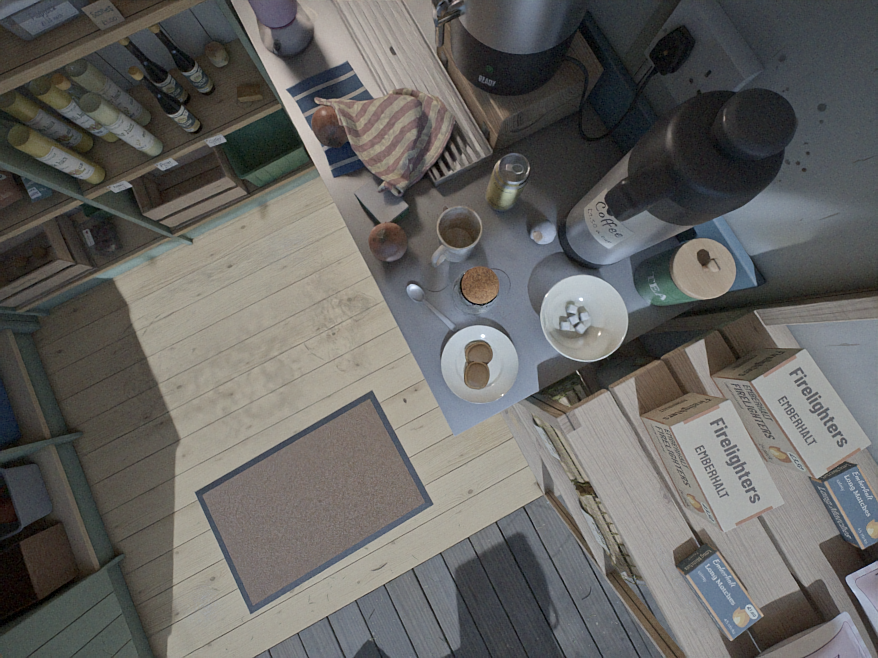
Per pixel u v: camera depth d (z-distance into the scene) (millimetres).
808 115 401
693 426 455
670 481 514
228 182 1330
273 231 1584
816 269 469
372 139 631
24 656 1027
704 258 525
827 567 498
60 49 742
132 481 1458
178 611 1396
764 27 399
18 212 1078
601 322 602
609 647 1367
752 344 537
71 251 1363
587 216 523
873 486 510
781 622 490
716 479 447
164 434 1480
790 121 313
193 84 1070
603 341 583
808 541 502
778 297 536
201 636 1385
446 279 634
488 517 1429
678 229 422
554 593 1393
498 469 1451
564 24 453
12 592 1296
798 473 513
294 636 1382
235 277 1559
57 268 1320
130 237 1451
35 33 735
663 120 366
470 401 591
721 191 339
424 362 617
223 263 1568
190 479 1457
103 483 1458
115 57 1033
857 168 384
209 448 1471
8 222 1075
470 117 653
